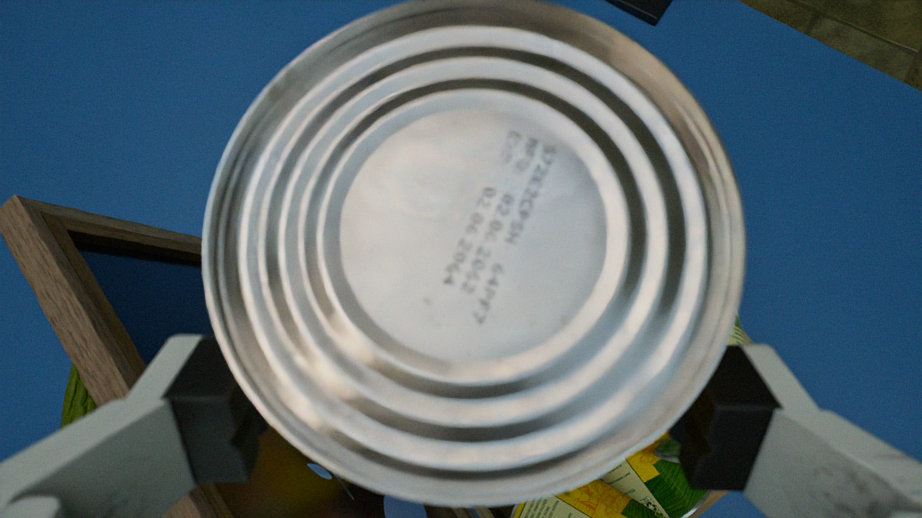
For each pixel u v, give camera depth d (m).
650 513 0.381
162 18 0.621
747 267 0.526
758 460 0.086
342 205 0.084
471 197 0.084
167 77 0.605
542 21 0.091
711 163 0.085
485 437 0.076
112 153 0.589
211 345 0.093
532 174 0.085
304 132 0.086
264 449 0.275
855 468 0.073
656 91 0.088
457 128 0.087
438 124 0.087
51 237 0.240
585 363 0.079
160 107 0.598
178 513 0.209
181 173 0.580
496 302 0.081
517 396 0.078
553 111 0.087
